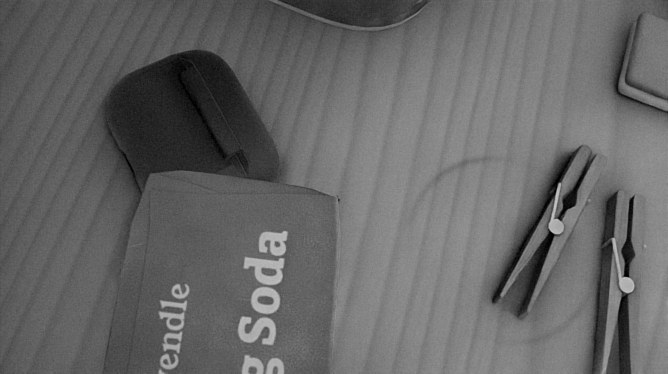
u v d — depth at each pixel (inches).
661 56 13.65
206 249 7.29
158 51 13.29
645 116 13.84
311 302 7.22
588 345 12.29
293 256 7.35
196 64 12.19
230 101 12.04
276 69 13.39
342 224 12.56
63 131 12.62
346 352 11.87
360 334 11.99
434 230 12.69
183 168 11.56
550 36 14.21
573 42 14.22
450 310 12.26
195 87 11.95
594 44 14.25
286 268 7.31
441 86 13.61
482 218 12.84
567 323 12.38
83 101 12.83
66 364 11.39
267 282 7.24
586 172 12.91
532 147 13.39
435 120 13.37
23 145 12.47
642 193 13.31
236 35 13.54
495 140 13.36
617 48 14.28
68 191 12.28
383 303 12.19
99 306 11.73
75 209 12.20
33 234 11.99
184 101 11.93
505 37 14.10
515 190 13.08
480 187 13.03
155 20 13.49
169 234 7.30
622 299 12.39
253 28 13.62
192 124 11.81
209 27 13.54
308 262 7.35
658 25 13.88
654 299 12.67
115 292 11.82
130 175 12.48
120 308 7.03
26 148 12.46
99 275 11.88
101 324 11.64
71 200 12.24
